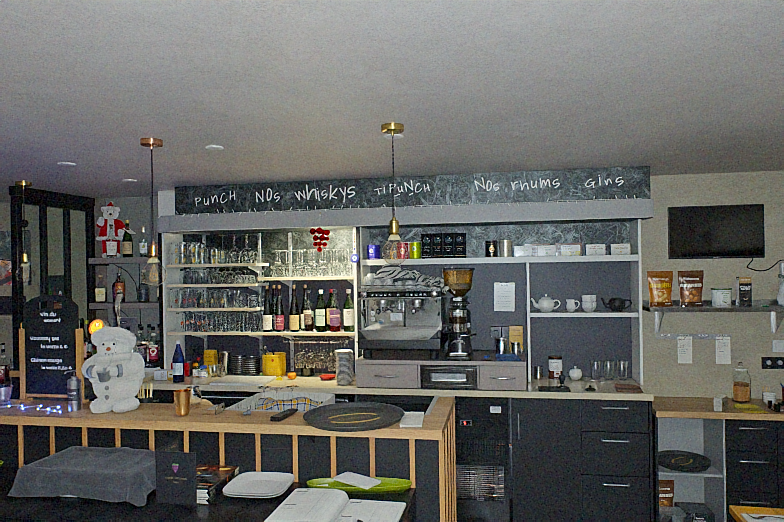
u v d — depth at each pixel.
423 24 1.524
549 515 3.904
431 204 4.076
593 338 4.361
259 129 2.647
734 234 4.138
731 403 4.035
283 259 4.786
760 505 3.778
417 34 1.590
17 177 3.873
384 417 2.709
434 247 4.327
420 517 2.630
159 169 3.657
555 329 4.409
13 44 1.612
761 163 3.814
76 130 2.608
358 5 1.407
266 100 2.191
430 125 2.626
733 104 2.358
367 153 3.252
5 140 2.782
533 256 4.308
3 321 5.261
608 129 2.764
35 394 3.169
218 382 4.324
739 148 3.289
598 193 3.879
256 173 3.874
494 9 1.442
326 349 4.726
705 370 4.229
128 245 4.818
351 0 1.380
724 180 4.200
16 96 2.089
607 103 2.312
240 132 2.699
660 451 4.210
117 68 1.817
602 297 4.348
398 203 4.117
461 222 3.965
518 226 4.453
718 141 3.086
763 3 1.433
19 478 2.547
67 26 1.499
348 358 4.201
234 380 4.391
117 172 3.743
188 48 1.663
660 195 4.276
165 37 1.581
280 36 1.587
